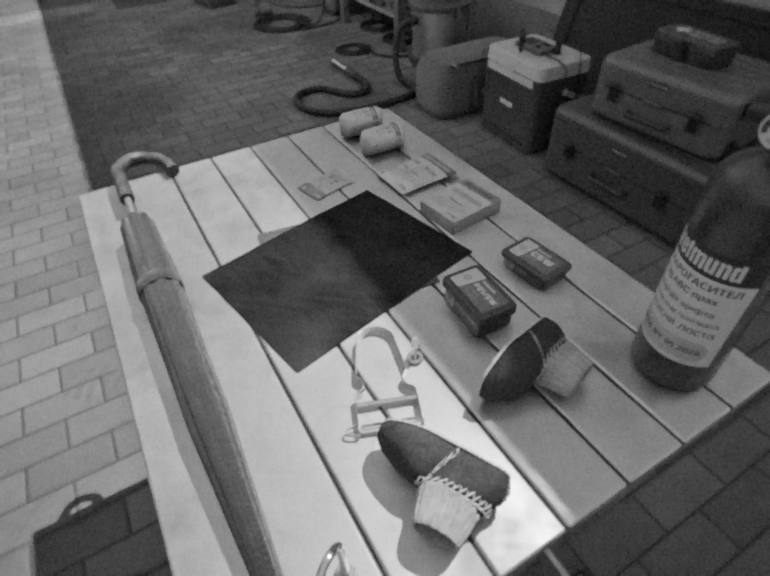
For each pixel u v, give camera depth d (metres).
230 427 0.469
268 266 0.679
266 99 2.815
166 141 2.482
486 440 0.484
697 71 1.623
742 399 0.508
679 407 0.503
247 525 0.401
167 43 3.597
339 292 0.637
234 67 3.199
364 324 0.597
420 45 2.889
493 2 2.967
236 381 0.544
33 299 1.677
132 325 0.611
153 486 0.461
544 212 1.941
